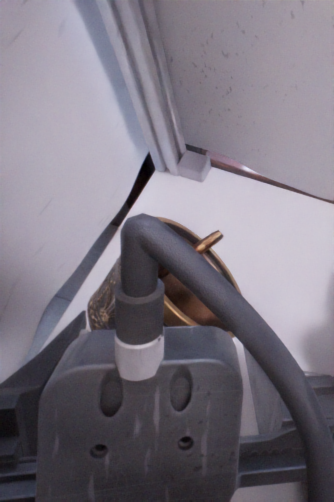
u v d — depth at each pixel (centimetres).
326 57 45.2
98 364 13.2
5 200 42.1
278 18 43.1
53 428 13.1
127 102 57.4
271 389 23.7
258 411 26.1
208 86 55.8
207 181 65.8
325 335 58.0
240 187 66.0
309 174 62.7
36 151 43.5
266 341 12.0
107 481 13.5
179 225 28.9
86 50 46.5
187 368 13.7
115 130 55.9
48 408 13.0
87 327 55.5
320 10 41.1
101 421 13.3
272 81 50.2
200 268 11.5
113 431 13.4
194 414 13.9
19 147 41.2
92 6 45.8
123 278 11.7
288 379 12.2
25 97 40.0
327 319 58.9
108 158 55.6
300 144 57.9
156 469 13.8
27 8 37.3
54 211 49.4
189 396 14.0
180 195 64.4
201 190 65.1
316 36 43.5
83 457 13.3
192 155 64.4
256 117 56.5
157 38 47.3
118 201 61.4
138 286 11.7
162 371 13.5
